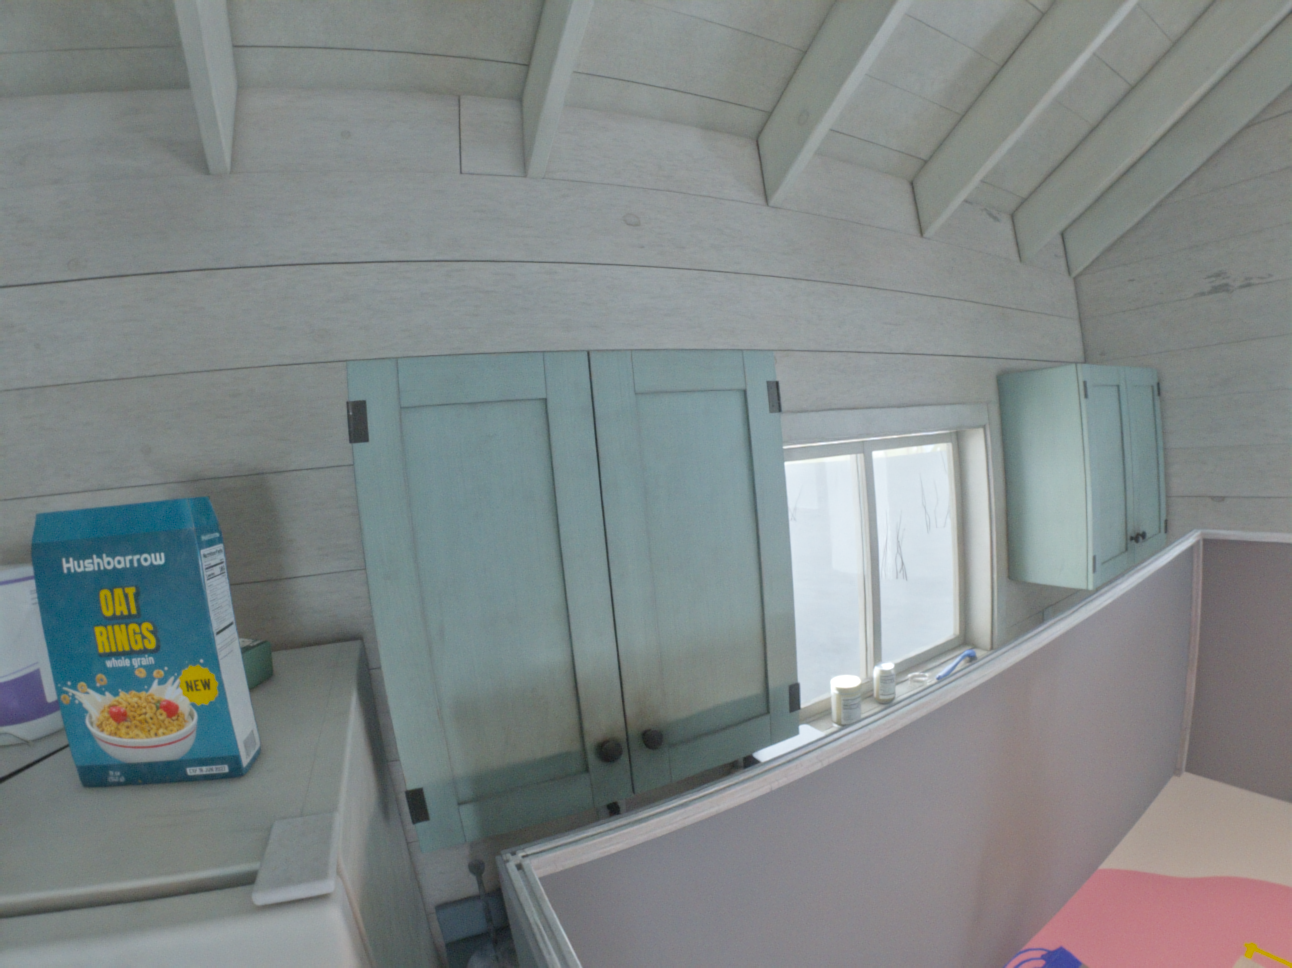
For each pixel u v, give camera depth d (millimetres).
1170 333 1810
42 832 347
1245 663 1050
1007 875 768
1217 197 1555
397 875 705
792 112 1275
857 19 1033
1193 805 1040
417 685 754
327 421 995
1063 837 858
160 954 265
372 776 706
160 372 865
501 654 813
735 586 981
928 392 1665
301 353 975
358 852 455
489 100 1126
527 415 838
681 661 936
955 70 1302
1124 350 1996
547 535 847
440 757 762
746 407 993
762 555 996
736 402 988
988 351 1820
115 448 829
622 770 879
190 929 280
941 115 1447
